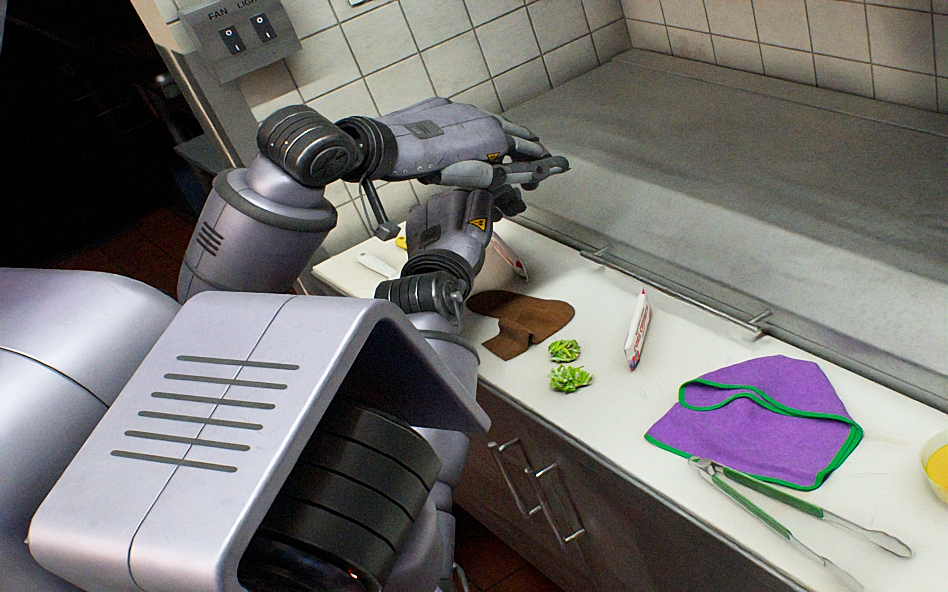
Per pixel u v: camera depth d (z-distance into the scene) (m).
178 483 0.572
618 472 1.298
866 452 1.212
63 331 0.687
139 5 1.657
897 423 1.237
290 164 1.223
